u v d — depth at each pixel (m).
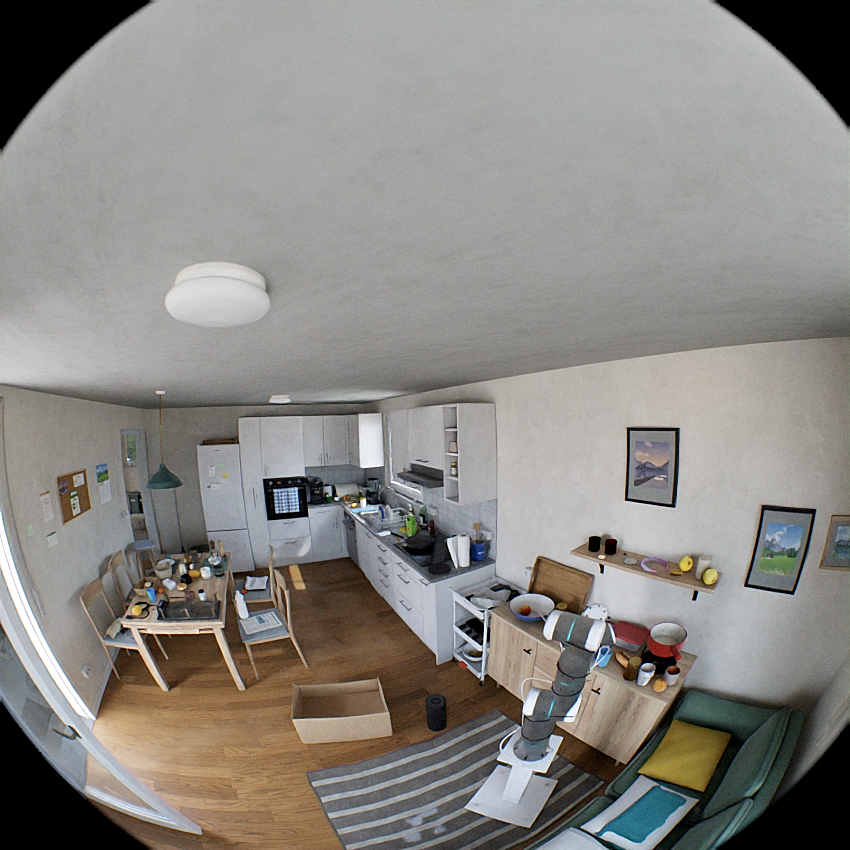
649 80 0.108
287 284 0.605
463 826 0.637
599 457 1.683
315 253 0.492
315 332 0.996
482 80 0.162
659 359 1.331
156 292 0.486
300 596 3.288
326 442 4.630
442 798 0.864
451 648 2.273
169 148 0.162
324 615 2.936
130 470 4.940
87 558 1.456
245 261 0.472
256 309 0.549
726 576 0.957
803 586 0.561
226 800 0.518
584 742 1.148
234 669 1.597
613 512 1.590
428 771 1.088
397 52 0.128
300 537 4.183
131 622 1.206
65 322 0.421
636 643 1.182
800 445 0.695
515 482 2.299
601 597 1.603
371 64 0.139
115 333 0.626
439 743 1.333
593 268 0.552
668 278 0.532
